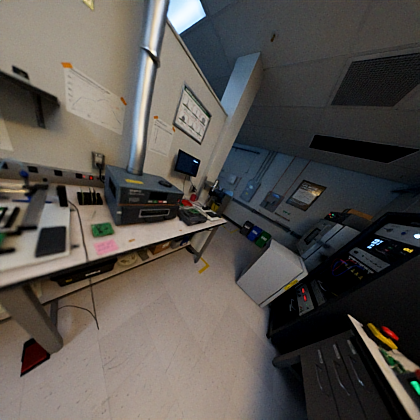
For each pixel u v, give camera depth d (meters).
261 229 3.402
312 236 1.914
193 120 1.070
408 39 0.625
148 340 0.811
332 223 1.502
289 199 2.953
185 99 0.914
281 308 1.308
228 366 0.850
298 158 2.759
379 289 0.641
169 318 0.982
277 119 1.840
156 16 0.436
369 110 1.080
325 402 0.538
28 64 0.429
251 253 2.685
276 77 1.207
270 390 0.815
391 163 1.550
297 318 0.955
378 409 0.409
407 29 0.598
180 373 0.732
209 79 1.653
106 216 0.611
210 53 1.267
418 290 0.554
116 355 0.694
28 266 0.300
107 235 0.506
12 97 0.444
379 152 1.480
